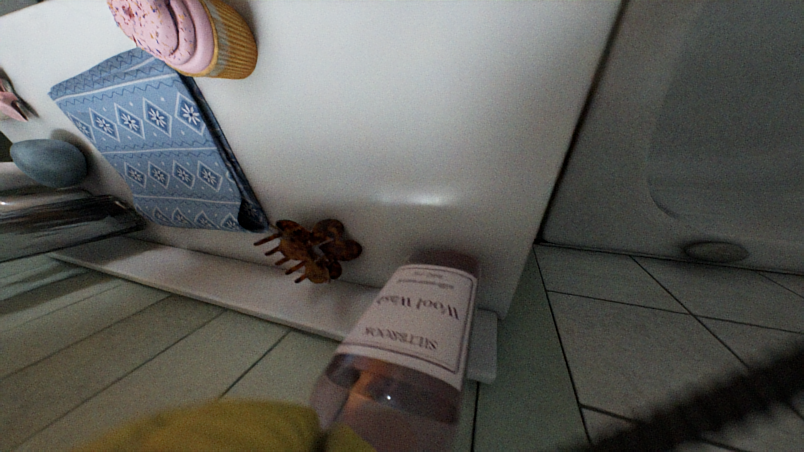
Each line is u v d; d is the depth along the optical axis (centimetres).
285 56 15.6
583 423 16.5
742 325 24.6
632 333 23.7
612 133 30.6
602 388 18.6
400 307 13.8
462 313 13.7
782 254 32.4
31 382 19.1
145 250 36.2
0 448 15.1
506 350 21.6
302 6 13.7
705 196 46.8
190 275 29.6
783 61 46.3
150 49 12.9
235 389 18.5
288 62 15.8
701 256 33.3
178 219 27.3
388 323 12.7
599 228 37.9
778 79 47.8
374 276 26.2
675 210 39.9
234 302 24.8
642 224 35.7
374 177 18.8
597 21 10.6
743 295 29.0
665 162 59.4
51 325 24.9
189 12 12.3
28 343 22.7
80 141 28.8
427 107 14.7
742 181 51.8
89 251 36.0
